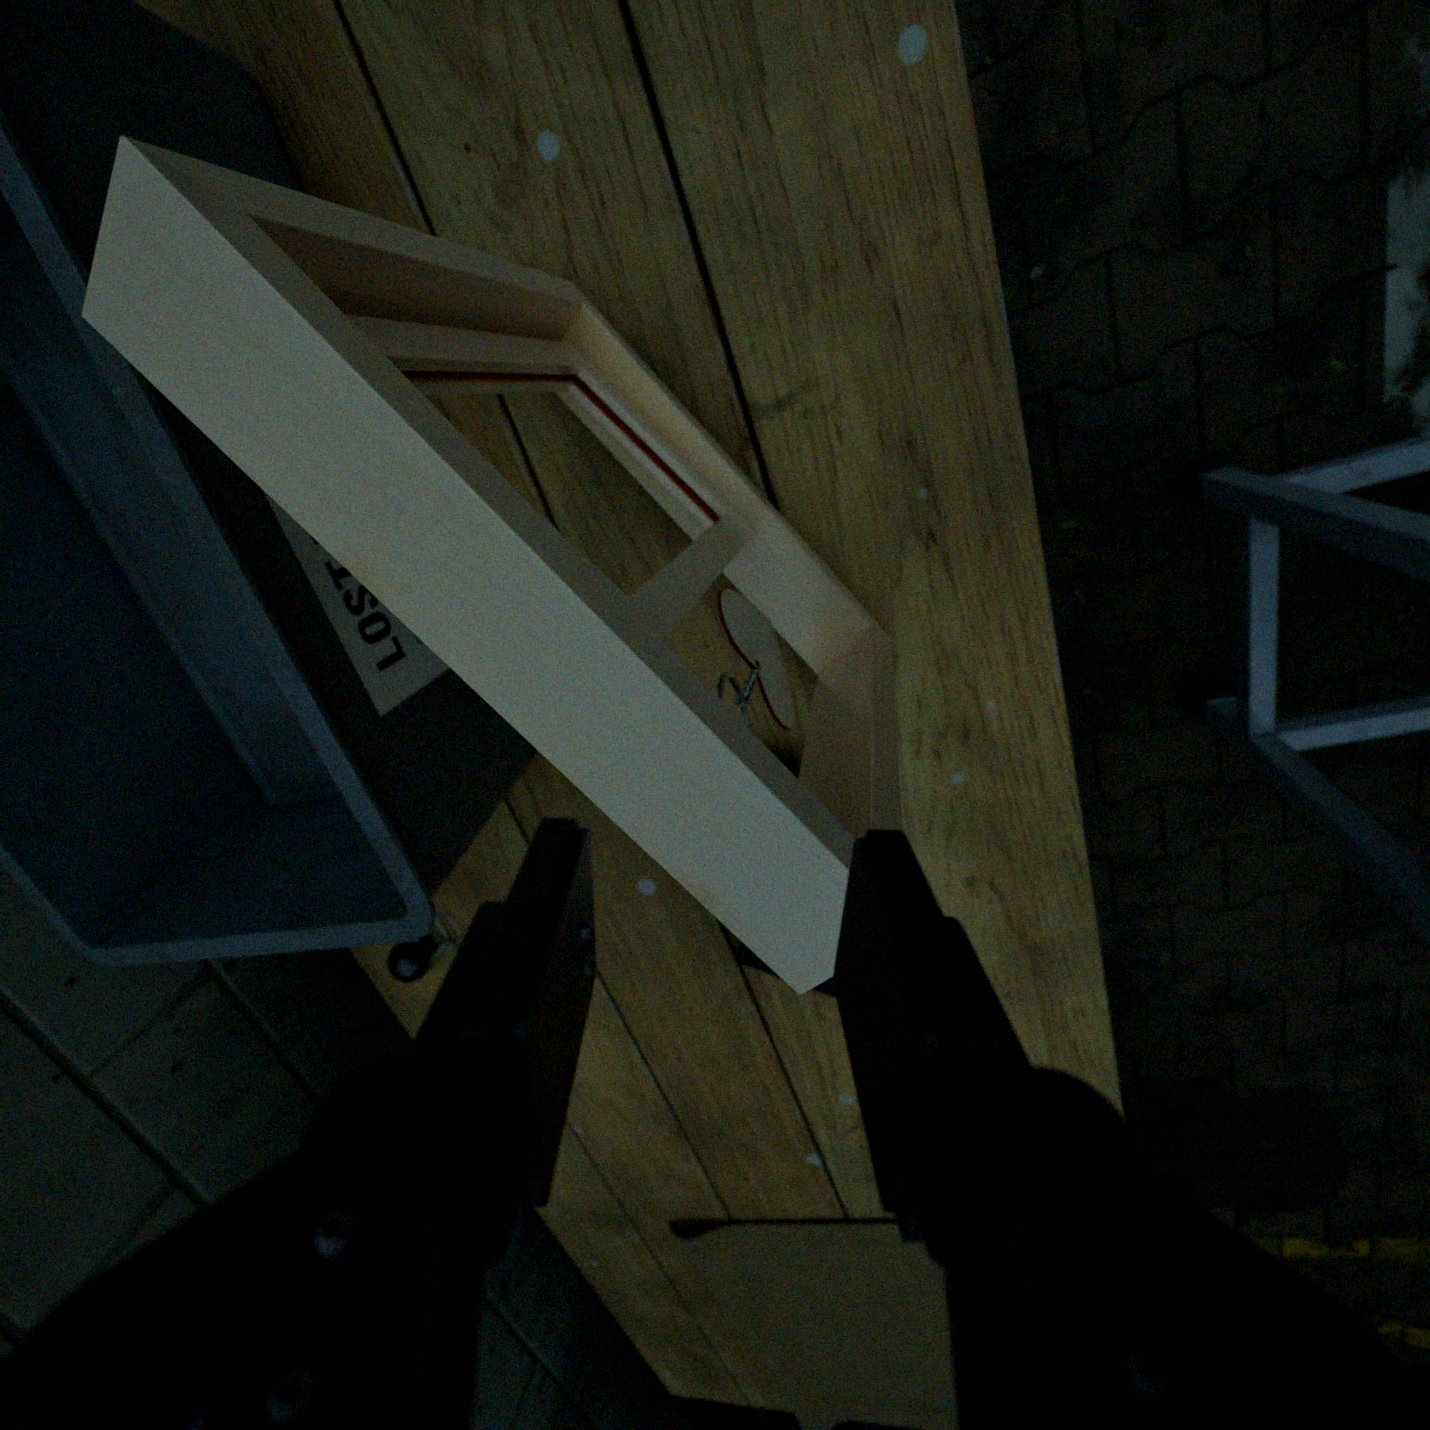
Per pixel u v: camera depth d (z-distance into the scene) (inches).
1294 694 41.15
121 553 16.69
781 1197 23.35
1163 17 29.53
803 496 12.60
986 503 11.94
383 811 11.19
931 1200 2.62
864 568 12.95
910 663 13.59
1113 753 45.50
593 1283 30.01
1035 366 36.71
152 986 37.10
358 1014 48.82
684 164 10.70
